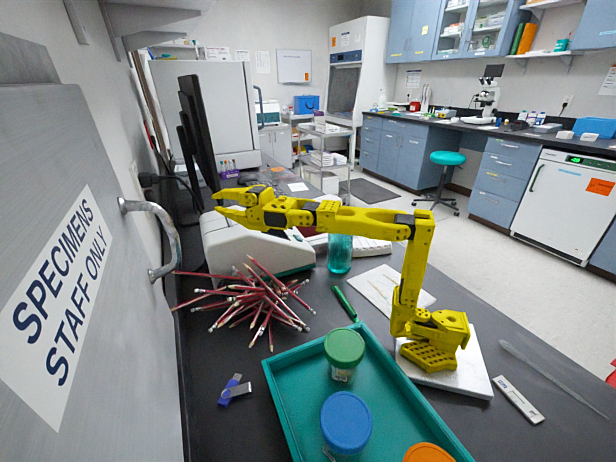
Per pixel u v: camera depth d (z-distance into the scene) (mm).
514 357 473
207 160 738
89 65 446
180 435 285
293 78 4316
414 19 3179
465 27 2698
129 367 197
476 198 2704
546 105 2526
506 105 2821
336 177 2907
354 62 3849
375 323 542
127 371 191
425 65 3546
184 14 848
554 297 1870
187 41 3526
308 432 374
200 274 545
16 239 113
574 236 2070
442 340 436
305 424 383
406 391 407
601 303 1816
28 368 99
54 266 134
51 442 102
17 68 198
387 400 410
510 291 1927
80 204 187
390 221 396
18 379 94
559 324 1667
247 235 566
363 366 458
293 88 4394
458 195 3489
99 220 216
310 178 3106
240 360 474
